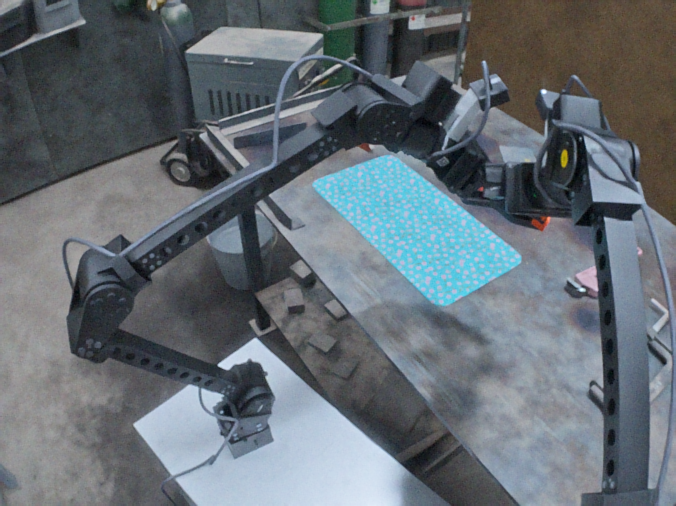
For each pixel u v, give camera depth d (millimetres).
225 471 942
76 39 2353
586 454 764
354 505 898
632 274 420
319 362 1664
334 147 620
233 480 929
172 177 2742
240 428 902
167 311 2117
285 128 1438
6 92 2270
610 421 387
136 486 1548
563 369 893
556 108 551
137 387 1839
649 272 1076
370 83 643
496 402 847
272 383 1095
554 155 507
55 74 2399
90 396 1796
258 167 610
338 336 1743
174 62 2388
